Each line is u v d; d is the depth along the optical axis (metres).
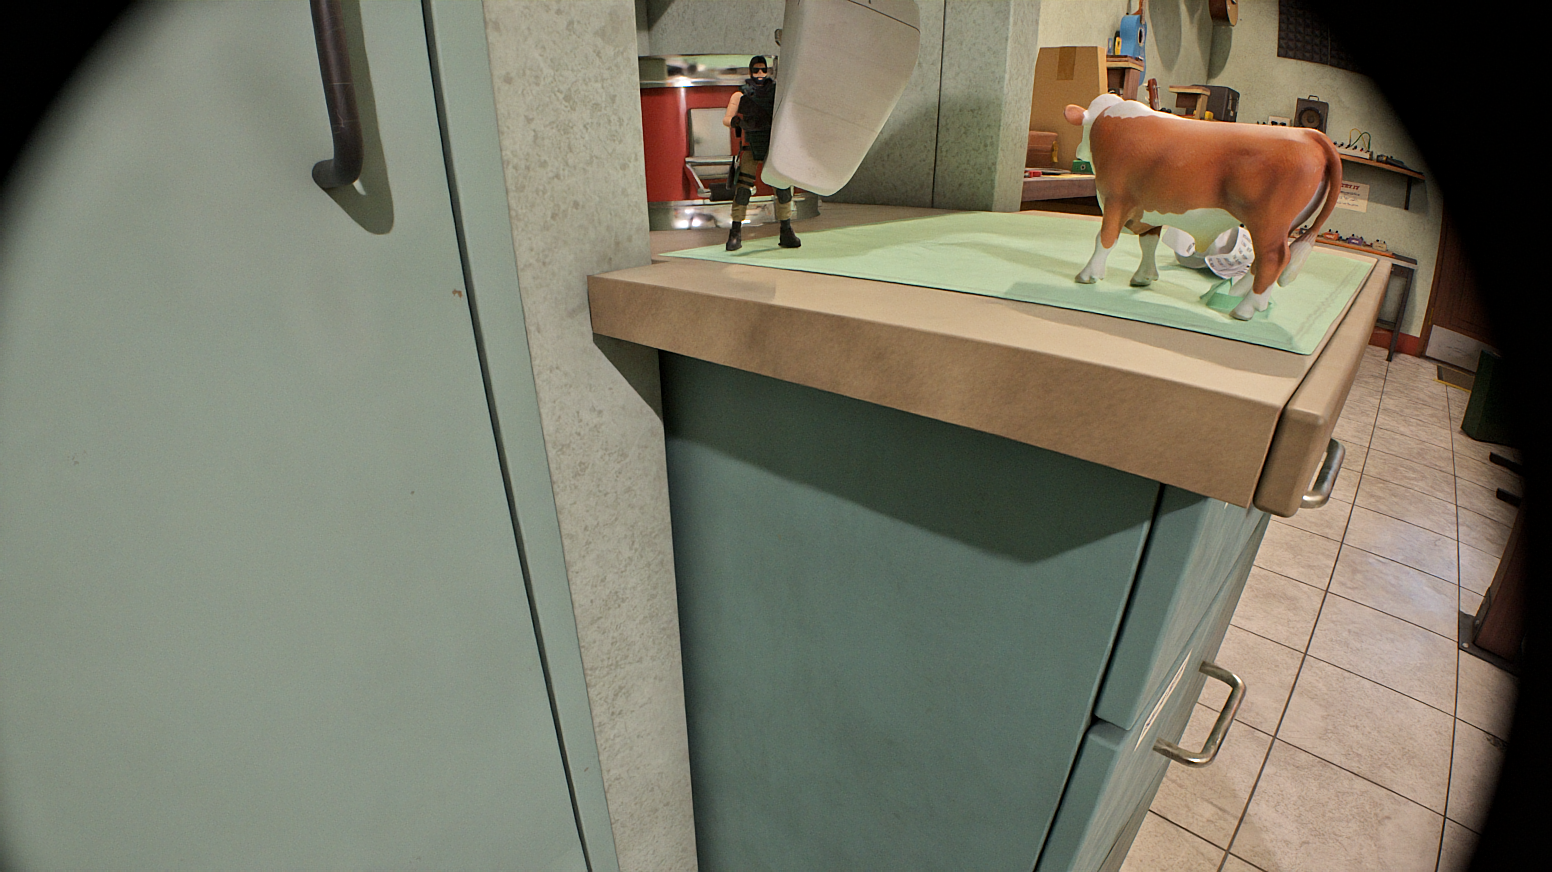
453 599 0.387
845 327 0.259
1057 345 0.217
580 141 0.345
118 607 0.270
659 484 0.469
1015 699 0.344
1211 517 0.261
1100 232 0.292
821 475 0.382
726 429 0.425
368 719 0.375
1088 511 0.281
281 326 0.280
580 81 0.332
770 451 0.404
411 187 0.296
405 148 0.288
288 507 0.308
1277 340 0.223
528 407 0.376
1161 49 2.912
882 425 0.340
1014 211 0.674
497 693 0.433
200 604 0.294
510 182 0.328
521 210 0.337
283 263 0.272
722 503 0.455
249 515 0.297
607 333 0.369
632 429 0.436
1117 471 0.266
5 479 0.225
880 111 0.282
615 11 0.329
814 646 0.442
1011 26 0.565
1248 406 0.173
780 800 0.544
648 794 0.587
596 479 0.430
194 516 0.281
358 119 0.237
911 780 0.423
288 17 0.236
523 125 0.321
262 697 0.329
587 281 0.365
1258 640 1.321
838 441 0.364
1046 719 0.334
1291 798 0.987
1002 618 0.332
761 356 0.295
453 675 0.405
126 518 0.262
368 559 0.345
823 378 0.276
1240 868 0.896
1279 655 1.278
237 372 0.274
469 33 0.284
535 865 0.515
